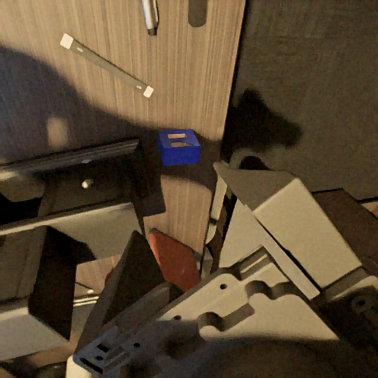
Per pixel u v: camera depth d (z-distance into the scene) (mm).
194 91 329
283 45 1031
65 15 245
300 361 76
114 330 100
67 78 283
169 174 409
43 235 255
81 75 284
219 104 349
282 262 527
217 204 893
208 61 308
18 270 227
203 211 488
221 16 279
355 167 1672
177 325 85
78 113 311
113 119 327
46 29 249
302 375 72
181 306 82
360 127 1441
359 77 1218
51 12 241
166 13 265
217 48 300
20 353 245
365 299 99
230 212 920
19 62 262
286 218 91
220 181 821
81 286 548
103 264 524
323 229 94
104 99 308
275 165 1480
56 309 240
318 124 1353
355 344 113
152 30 263
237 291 80
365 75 1218
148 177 392
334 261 100
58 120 311
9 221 351
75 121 317
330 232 94
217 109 353
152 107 329
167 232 504
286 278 79
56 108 301
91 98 304
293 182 86
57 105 299
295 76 1136
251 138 1309
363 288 100
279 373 72
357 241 1346
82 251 309
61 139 328
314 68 1131
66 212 273
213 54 304
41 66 269
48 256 251
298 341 82
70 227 277
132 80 295
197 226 514
